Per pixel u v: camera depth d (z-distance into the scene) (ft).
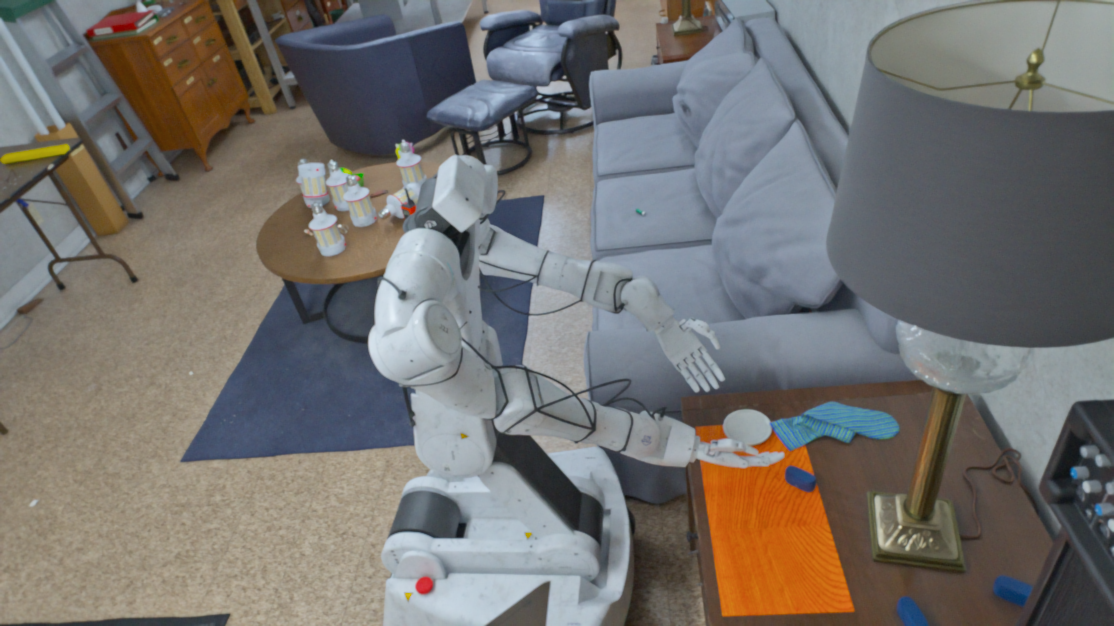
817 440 5.163
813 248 5.989
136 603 7.170
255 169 15.160
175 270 12.280
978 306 2.702
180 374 9.986
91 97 14.055
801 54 10.096
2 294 11.742
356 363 9.598
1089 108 3.201
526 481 5.001
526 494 5.039
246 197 14.150
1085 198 2.385
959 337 2.799
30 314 11.812
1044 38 3.155
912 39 3.188
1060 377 4.391
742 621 4.214
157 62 13.986
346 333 9.945
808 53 9.707
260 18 16.428
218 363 10.061
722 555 4.554
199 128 15.070
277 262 9.135
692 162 9.742
